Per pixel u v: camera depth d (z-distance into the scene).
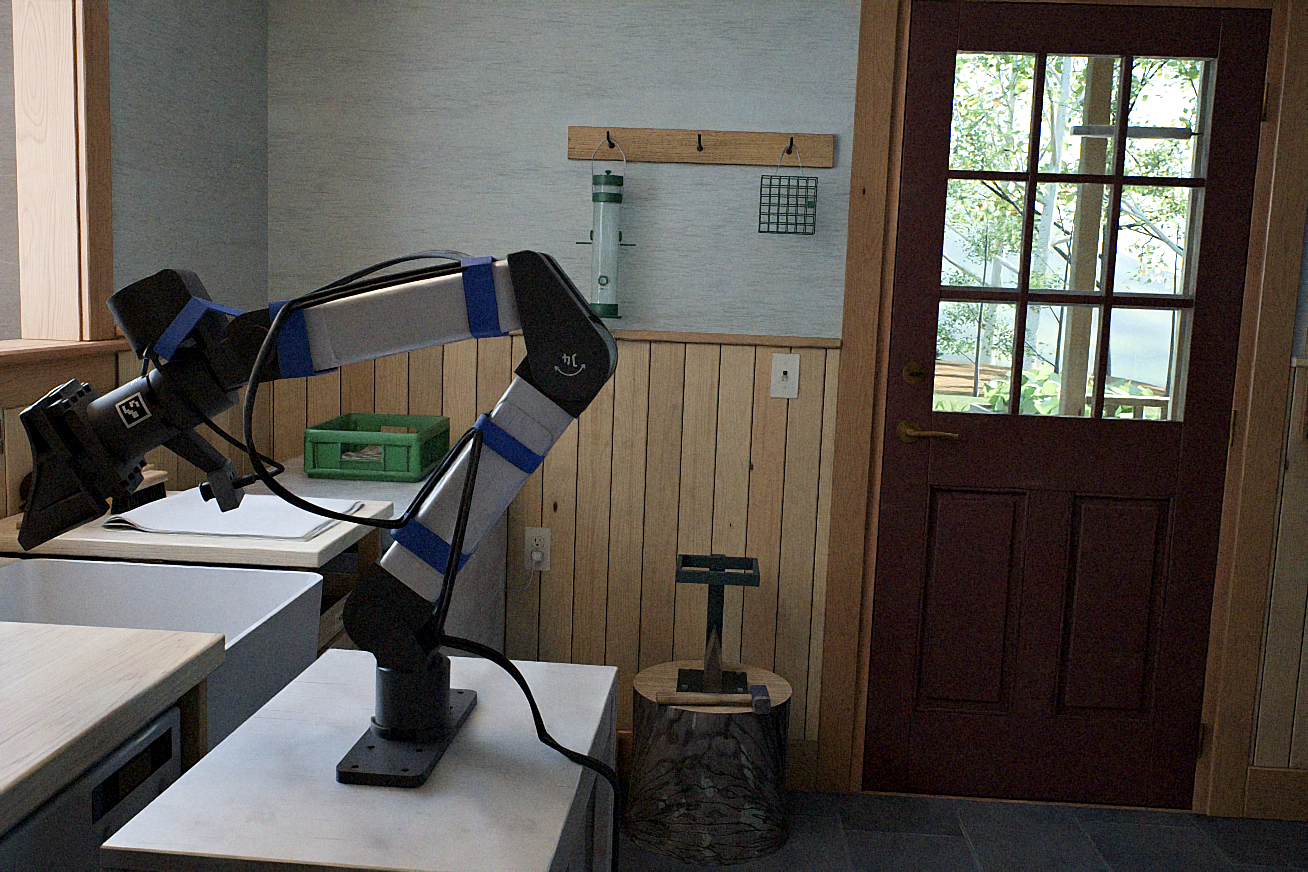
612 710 1.196
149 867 0.808
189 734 1.201
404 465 2.633
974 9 2.897
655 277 3.019
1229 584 3.029
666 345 3.028
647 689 2.834
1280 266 2.916
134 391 0.964
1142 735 3.098
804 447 3.041
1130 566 3.052
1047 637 3.079
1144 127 3.072
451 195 3.021
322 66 2.998
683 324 3.029
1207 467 3.003
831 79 2.935
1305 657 3.038
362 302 0.951
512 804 0.897
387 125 3.008
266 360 0.890
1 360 1.867
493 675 1.187
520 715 1.081
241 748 0.982
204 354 0.971
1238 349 2.964
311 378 3.089
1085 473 3.022
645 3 2.937
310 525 1.931
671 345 3.027
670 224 3.000
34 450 0.936
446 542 0.968
